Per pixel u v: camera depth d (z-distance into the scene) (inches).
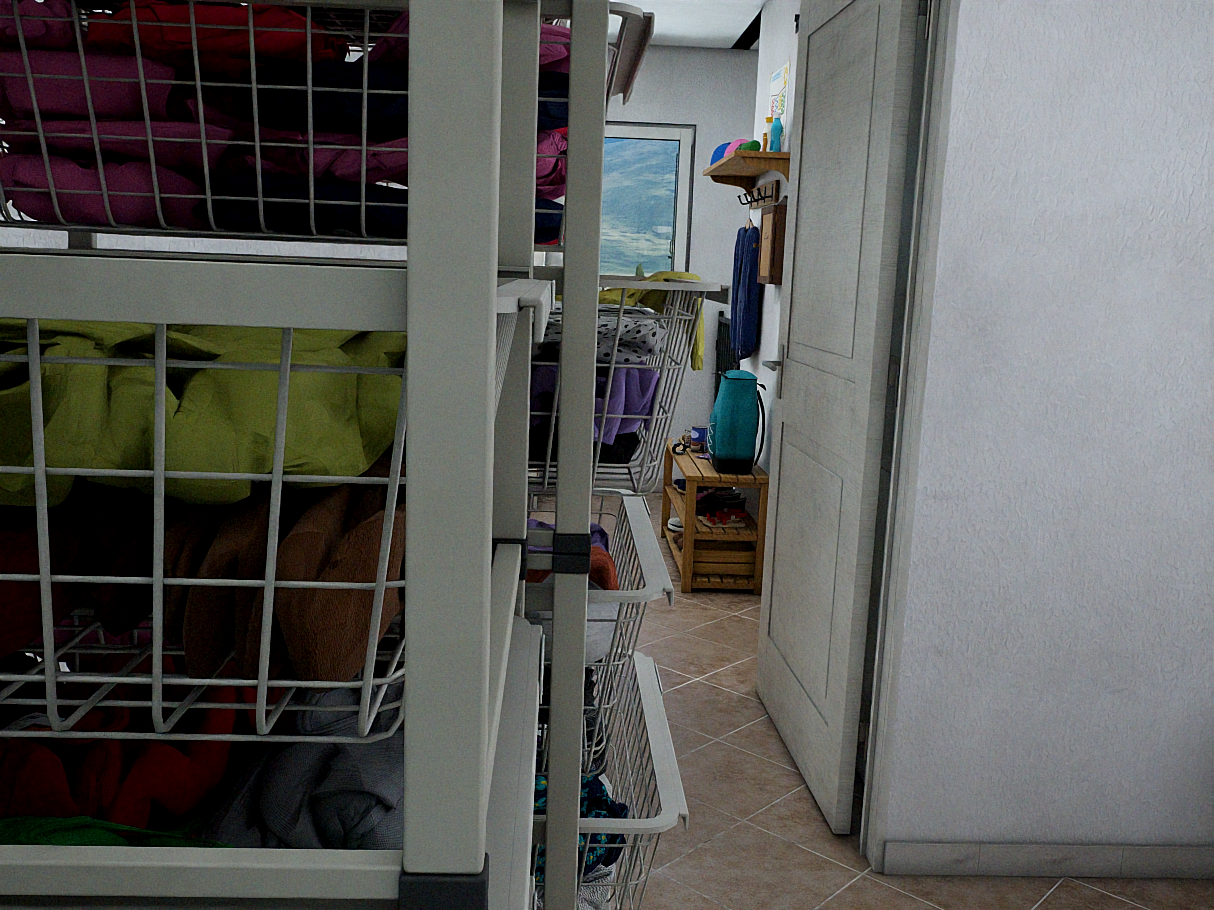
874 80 94.38
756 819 102.72
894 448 90.99
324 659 16.06
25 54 29.42
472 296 12.34
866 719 109.84
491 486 12.93
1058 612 91.00
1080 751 93.29
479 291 12.33
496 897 16.67
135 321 12.76
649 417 32.23
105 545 18.06
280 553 15.55
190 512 16.75
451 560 12.87
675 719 124.72
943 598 90.37
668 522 204.81
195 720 25.61
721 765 113.61
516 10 27.62
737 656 145.82
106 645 29.19
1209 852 94.95
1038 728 92.76
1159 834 94.97
